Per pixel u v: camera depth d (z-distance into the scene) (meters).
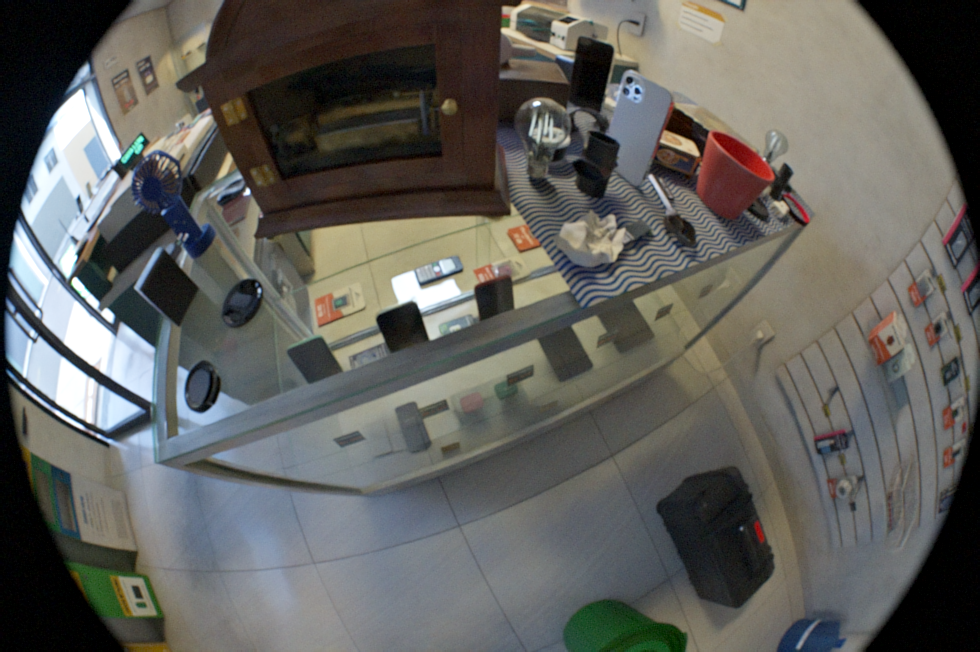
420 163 0.267
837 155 0.427
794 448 0.894
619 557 0.930
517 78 0.350
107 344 1.175
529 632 0.791
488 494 1.050
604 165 0.313
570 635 0.706
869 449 0.473
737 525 0.664
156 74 1.136
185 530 0.788
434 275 0.721
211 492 0.921
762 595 0.728
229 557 0.792
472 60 0.181
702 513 0.734
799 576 0.716
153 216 0.384
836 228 0.546
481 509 1.023
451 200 0.301
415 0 0.123
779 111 0.558
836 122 0.366
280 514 0.941
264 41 0.116
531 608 0.842
